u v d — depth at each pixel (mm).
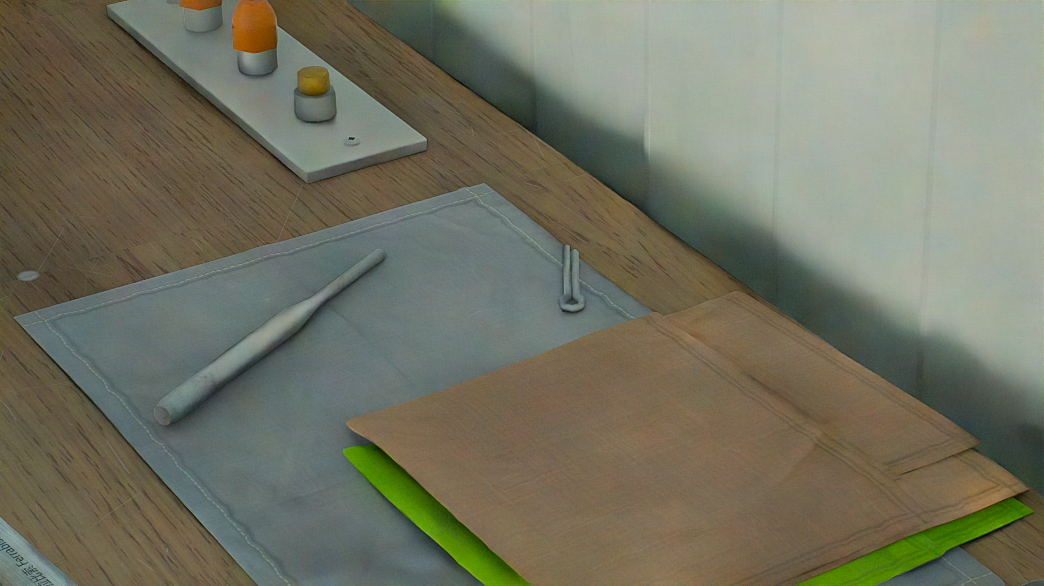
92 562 922
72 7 1344
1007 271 1009
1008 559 910
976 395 1048
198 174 1178
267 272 1097
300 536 931
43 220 1144
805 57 1088
